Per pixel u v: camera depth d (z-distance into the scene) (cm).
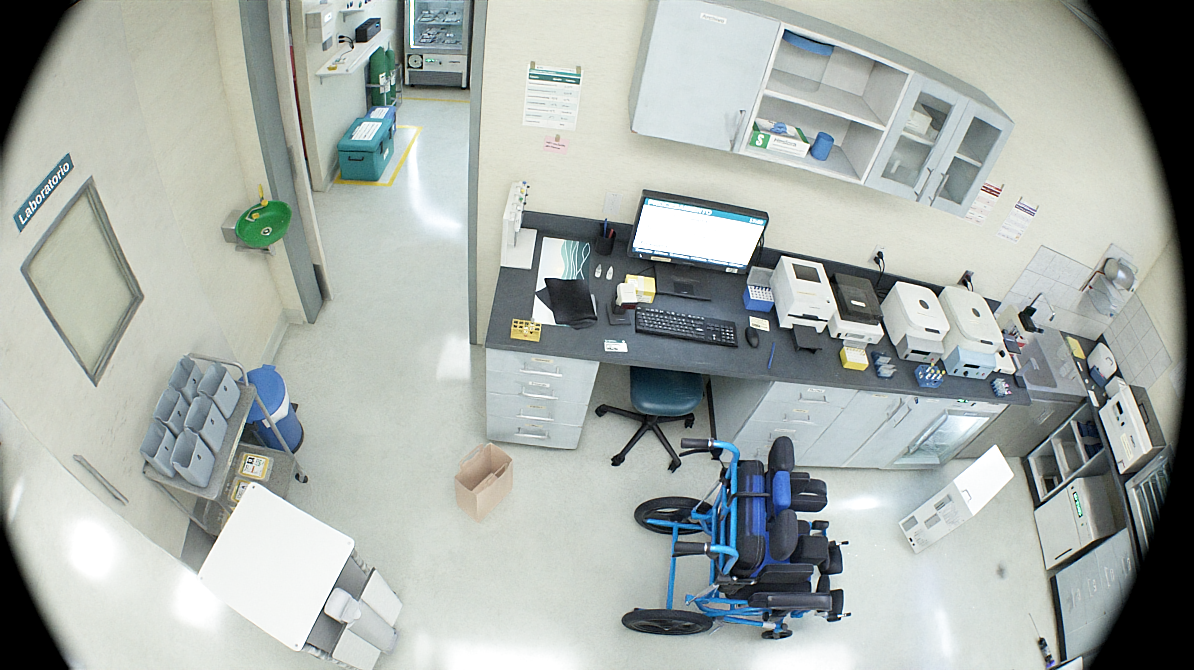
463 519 253.4
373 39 373.2
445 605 224.4
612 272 243.6
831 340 236.6
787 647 226.5
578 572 244.3
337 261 349.7
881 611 239.8
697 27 152.7
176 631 180.8
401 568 232.1
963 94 154.7
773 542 156.0
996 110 157.9
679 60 162.4
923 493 291.3
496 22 179.5
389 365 303.6
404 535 243.0
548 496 267.9
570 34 183.1
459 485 234.5
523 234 250.3
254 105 199.8
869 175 188.2
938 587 249.0
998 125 158.6
